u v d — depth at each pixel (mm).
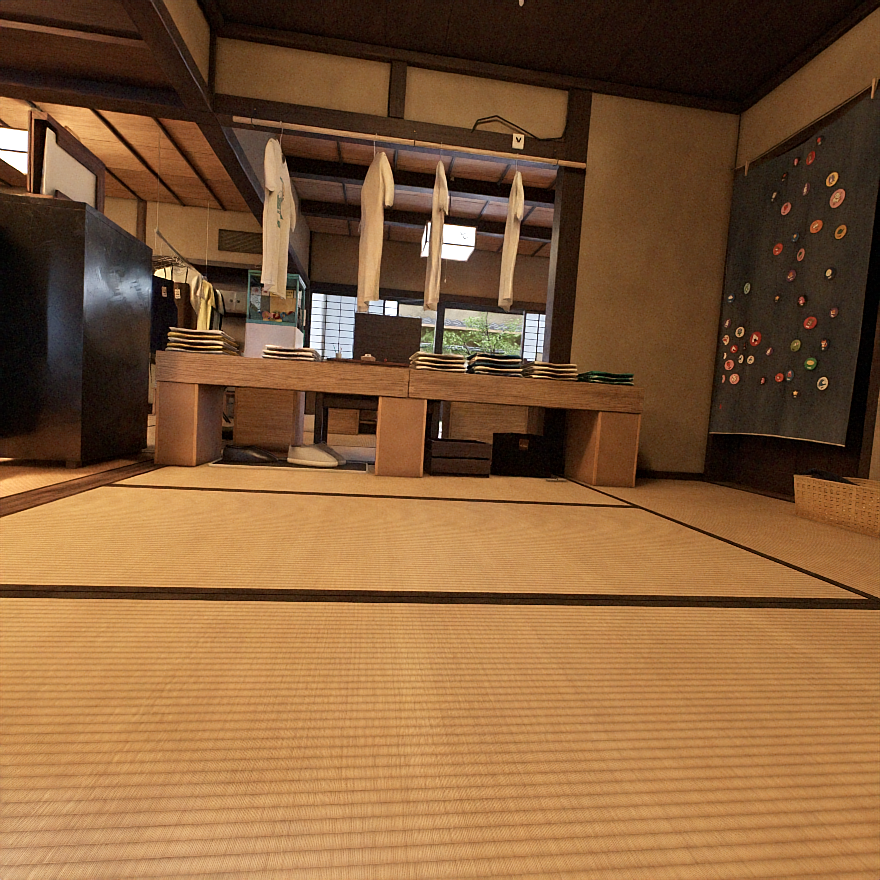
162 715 519
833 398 2183
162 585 864
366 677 616
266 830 390
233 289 6845
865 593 1070
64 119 4364
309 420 5136
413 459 2355
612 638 771
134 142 4695
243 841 379
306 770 456
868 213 2070
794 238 2433
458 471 2472
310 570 988
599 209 2824
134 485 1724
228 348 2372
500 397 2380
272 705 548
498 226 5668
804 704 620
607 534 1461
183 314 4942
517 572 1060
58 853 360
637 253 2871
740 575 1143
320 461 2425
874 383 2025
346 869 362
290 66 2586
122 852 364
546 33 2433
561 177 2812
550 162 2704
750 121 2807
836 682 681
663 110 2829
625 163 2823
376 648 691
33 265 1903
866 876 384
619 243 2853
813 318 2301
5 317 1904
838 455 2313
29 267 1902
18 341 1916
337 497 1752
